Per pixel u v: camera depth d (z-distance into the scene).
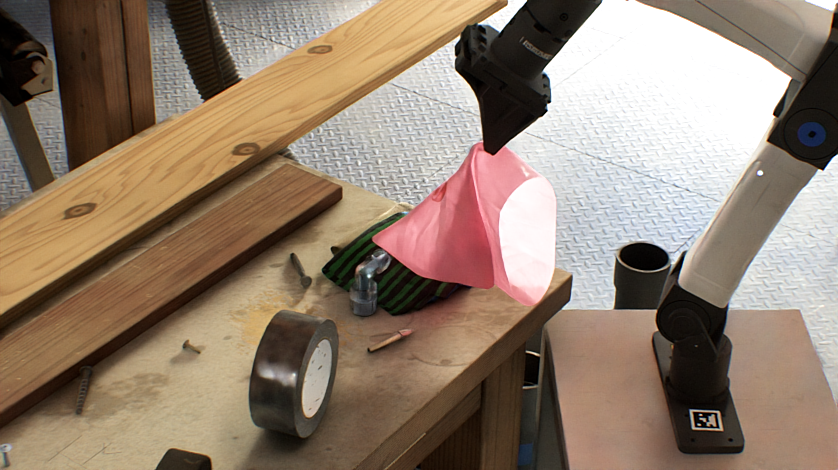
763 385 1.726
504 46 1.523
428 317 1.716
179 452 1.421
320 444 1.538
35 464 1.504
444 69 4.085
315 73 2.147
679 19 4.371
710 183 3.639
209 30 2.132
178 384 1.610
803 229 3.484
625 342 1.786
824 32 1.425
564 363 1.751
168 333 1.682
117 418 1.563
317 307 1.727
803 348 1.783
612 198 3.574
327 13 4.350
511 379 1.826
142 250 1.812
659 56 4.177
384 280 1.746
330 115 2.078
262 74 2.141
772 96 4.004
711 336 1.668
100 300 1.696
